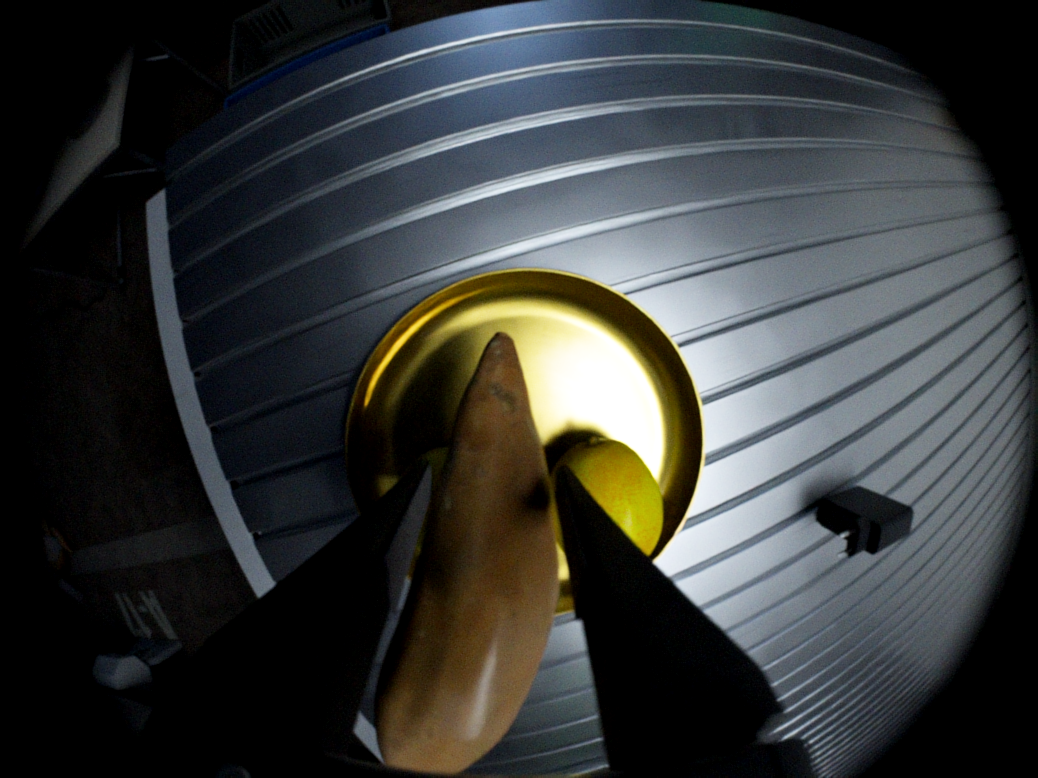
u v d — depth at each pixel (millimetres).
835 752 389
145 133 847
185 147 238
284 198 254
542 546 136
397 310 269
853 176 277
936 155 292
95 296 901
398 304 268
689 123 265
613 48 254
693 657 58
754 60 261
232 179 249
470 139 270
